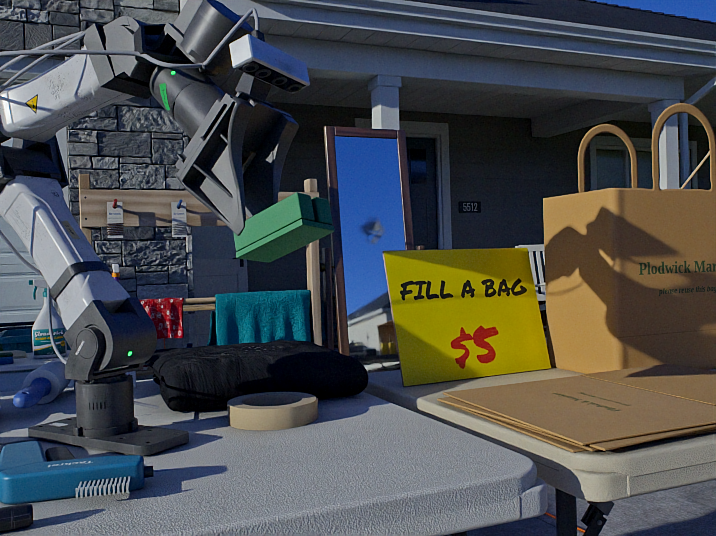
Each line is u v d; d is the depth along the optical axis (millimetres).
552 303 1235
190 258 5662
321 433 807
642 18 9684
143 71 726
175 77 707
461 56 6164
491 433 823
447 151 8605
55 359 2330
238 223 651
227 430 835
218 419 897
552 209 1227
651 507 2579
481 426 842
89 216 2617
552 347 1239
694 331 1154
